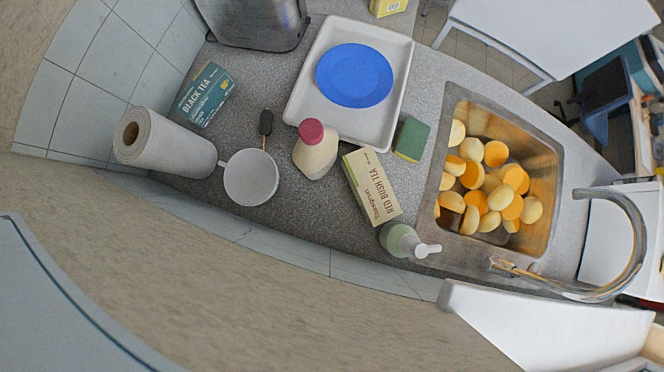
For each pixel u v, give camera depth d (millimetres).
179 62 461
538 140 499
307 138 255
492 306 250
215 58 510
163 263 151
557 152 490
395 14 521
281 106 497
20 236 58
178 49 437
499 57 1487
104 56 252
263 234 394
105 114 306
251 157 454
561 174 485
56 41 147
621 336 232
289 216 479
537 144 518
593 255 411
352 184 437
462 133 591
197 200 468
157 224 225
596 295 173
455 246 471
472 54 1483
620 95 633
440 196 598
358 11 521
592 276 391
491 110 497
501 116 498
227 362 86
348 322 173
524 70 1482
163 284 124
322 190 483
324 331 149
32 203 95
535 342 243
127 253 134
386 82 482
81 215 139
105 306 74
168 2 331
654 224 219
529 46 664
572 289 221
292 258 310
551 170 514
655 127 647
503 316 249
